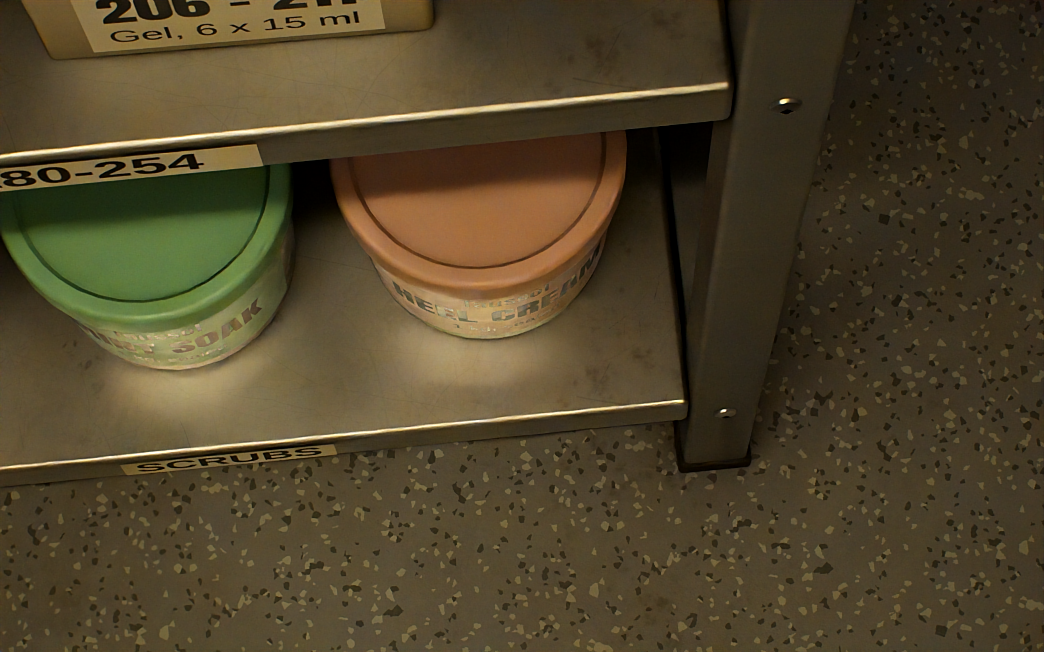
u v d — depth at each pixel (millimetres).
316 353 1204
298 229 1220
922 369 1319
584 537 1301
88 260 1111
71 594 1300
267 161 849
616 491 1307
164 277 1108
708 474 1308
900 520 1300
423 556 1301
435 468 1312
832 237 1338
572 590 1295
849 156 1349
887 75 1360
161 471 1215
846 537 1298
